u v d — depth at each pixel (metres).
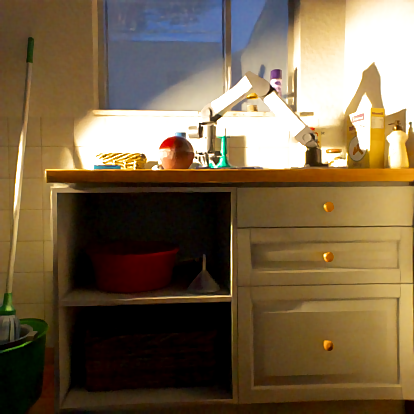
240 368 1.297
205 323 1.725
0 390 1.374
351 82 1.821
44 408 1.471
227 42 1.950
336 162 1.611
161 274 1.394
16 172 1.794
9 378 1.387
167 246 1.600
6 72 1.785
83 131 1.809
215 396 1.316
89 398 1.311
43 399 1.533
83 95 1.812
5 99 1.788
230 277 1.316
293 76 1.977
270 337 1.302
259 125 1.867
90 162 1.816
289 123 1.452
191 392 1.344
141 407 1.277
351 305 1.322
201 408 1.332
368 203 1.309
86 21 1.802
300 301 1.312
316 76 1.886
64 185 1.263
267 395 1.306
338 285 1.311
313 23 1.877
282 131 1.875
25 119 1.679
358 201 1.306
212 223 1.854
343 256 1.310
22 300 1.815
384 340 1.330
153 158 1.836
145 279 1.355
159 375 1.375
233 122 1.857
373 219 1.312
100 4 1.901
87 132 1.811
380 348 1.330
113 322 1.700
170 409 1.325
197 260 1.739
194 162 1.850
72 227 1.407
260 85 1.474
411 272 1.327
